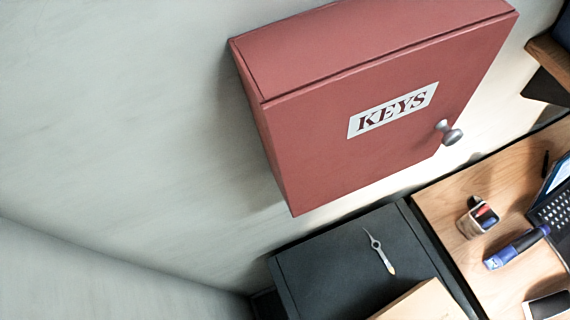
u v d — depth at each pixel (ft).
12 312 0.820
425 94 0.868
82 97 0.731
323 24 0.747
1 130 0.693
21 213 0.984
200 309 2.497
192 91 0.867
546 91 1.735
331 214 2.546
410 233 2.527
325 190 1.213
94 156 0.918
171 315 1.941
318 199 1.272
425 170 2.575
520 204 2.697
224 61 0.824
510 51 1.406
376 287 2.359
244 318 3.807
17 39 0.543
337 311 2.310
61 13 0.548
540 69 1.713
